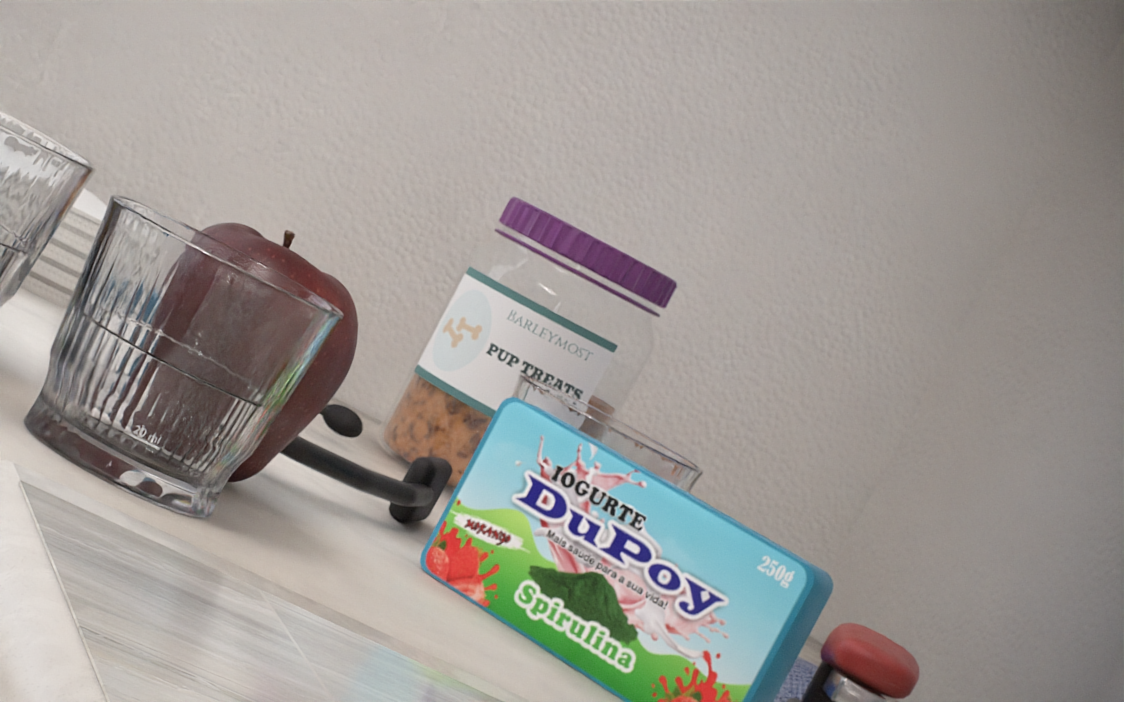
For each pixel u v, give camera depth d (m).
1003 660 1.353
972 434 1.481
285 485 1.003
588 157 1.466
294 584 0.806
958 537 1.446
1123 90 1.505
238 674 0.630
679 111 1.474
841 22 1.489
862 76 1.499
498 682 0.828
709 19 1.468
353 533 0.971
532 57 1.446
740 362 1.515
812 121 1.496
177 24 1.392
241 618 0.699
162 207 1.409
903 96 1.508
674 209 1.485
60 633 0.588
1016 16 1.516
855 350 1.532
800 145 1.497
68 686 0.549
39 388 0.921
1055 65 1.528
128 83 1.391
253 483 0.964
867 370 1.537
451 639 0.850
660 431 1.511
